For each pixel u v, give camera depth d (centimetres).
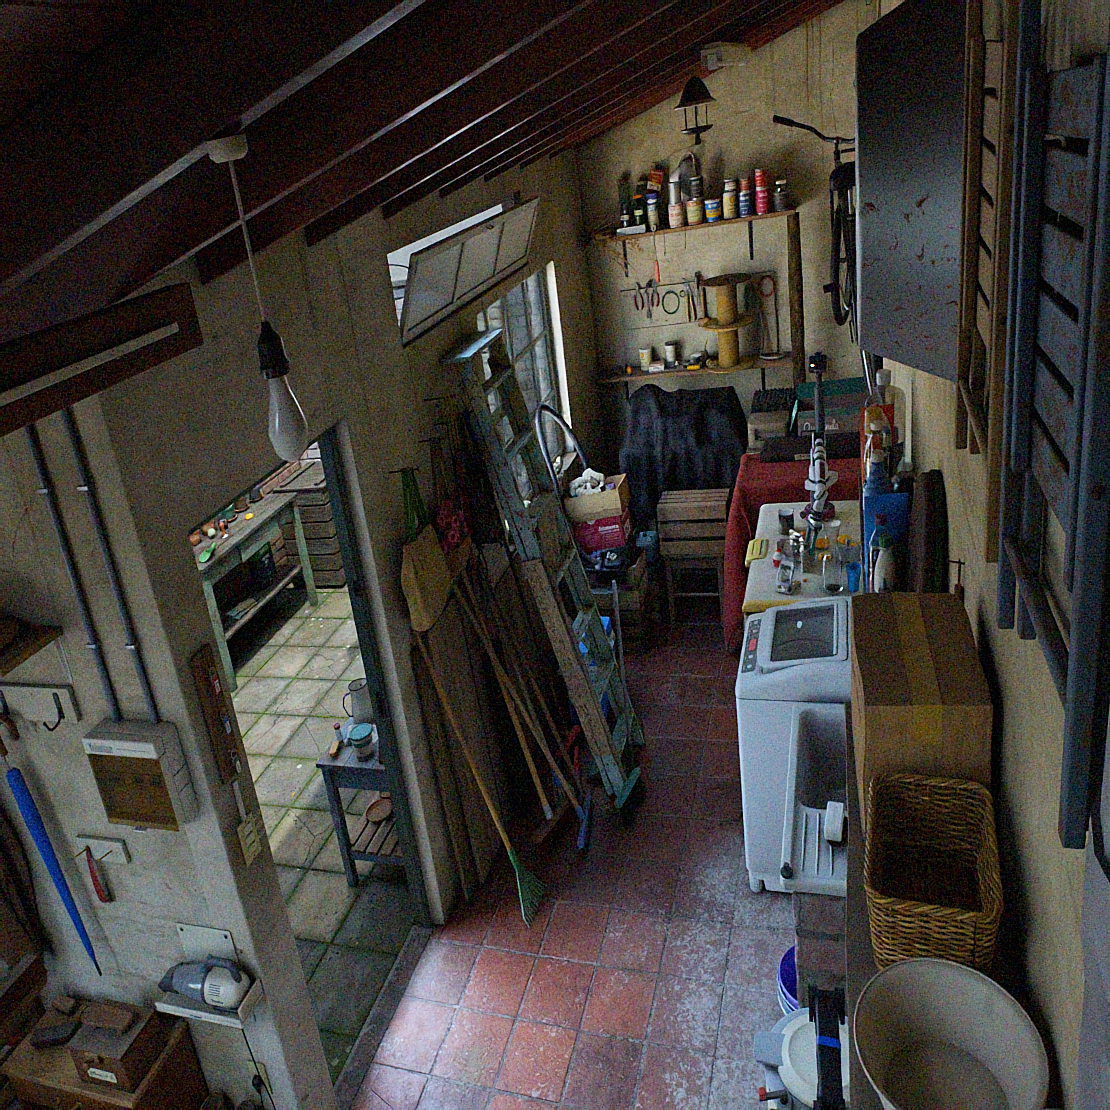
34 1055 310.6
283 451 125.4
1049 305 91.7
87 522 246.5
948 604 162.2
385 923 427.8
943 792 139.0
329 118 171.3
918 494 230.9
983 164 133.8
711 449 595.4
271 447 298.2
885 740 143.0
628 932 396.4
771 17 408.2
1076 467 74.9
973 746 139.2
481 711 446.4
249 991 284.8
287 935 303.1
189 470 260.9
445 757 413.0
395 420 380.2
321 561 766.7
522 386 717.6
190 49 109.4
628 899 412.6
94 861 299.0
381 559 367.3
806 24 568.5
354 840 451.0
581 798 479.0
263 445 294.1
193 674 260.7
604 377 669.6
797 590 425.0
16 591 266.2
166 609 251.4
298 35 104.3
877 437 280.7
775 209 590.2
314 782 536.0
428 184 361.1
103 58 113.9
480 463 421.3
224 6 106.1
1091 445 69.7
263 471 293.9
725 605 557.9
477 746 439.5
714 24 307.7
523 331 701.8
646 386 627.0
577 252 642.1
